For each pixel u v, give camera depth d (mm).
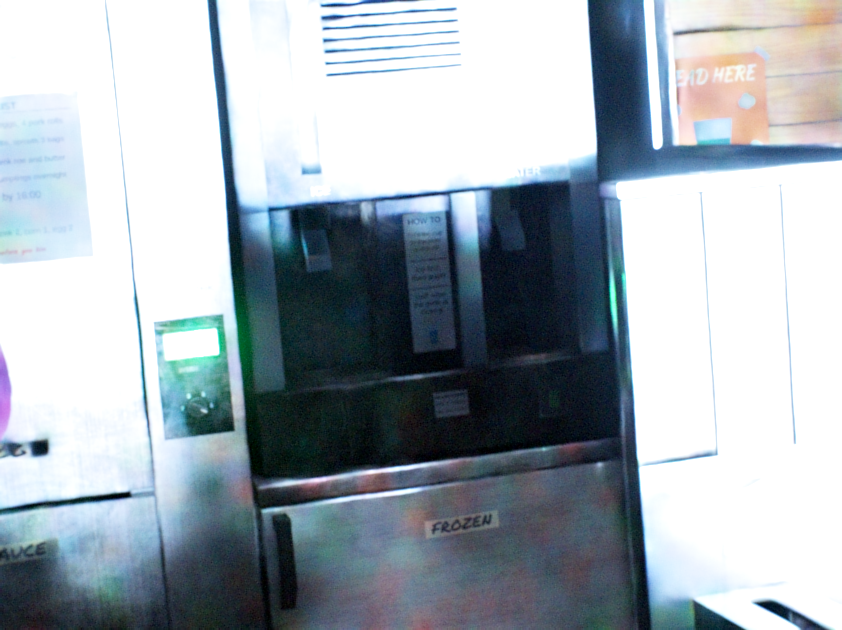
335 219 3307
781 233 2042
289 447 3171
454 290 3243
